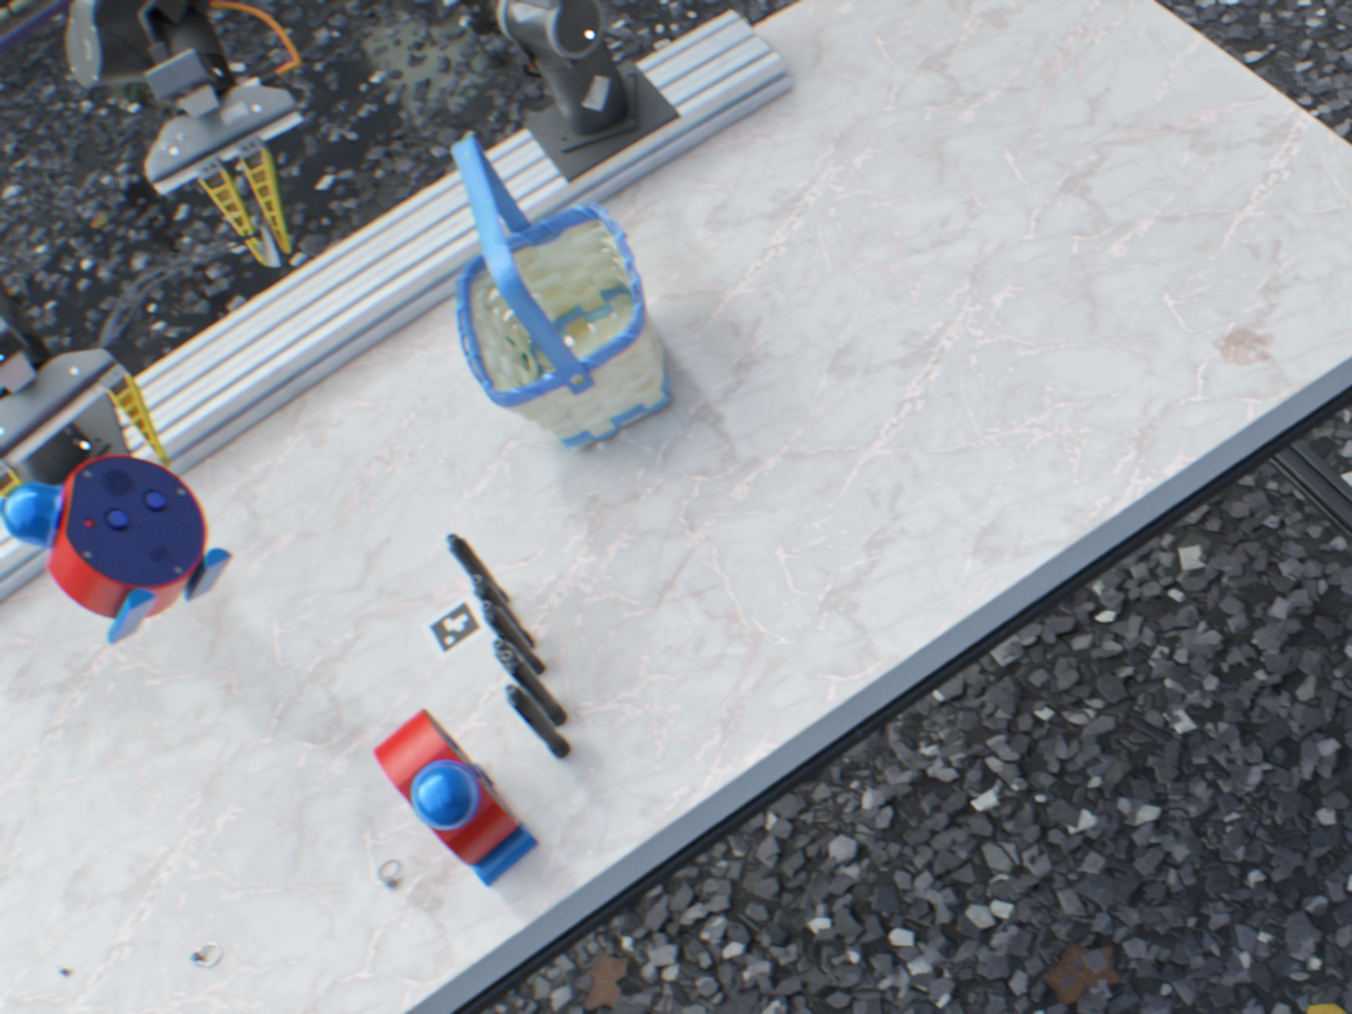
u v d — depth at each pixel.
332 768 1.282
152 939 1.210
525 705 1.207
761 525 1.371
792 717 1.267
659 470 1.416
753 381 1.461
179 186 2.970
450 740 1.199
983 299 1.486
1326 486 2.018
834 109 1.656
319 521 1.428
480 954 1.180
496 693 1.306
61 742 1.324
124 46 1.132
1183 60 1.640
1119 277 1.484
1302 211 1.507
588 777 1.255
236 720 1.317
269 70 3.145
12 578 1.417
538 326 1.277
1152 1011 1.906
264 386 1.489
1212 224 1.509
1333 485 2.012
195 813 1.270
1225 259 1.483
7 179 3.080
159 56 1.121
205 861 1.245
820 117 1.651
